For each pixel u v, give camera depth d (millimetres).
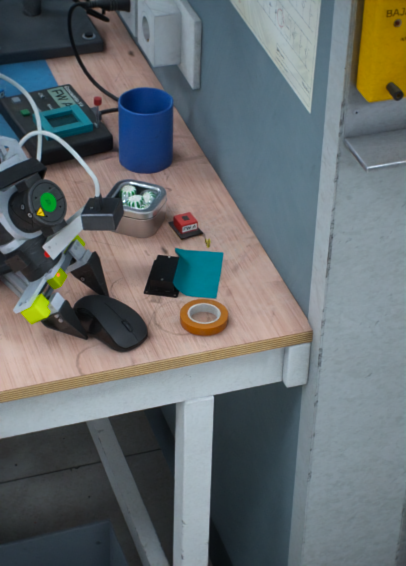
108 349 1859
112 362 1839
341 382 1937
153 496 2752
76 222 1805
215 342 1876
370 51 1610
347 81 1663
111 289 1959
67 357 1845
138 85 2395
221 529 2521
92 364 1835
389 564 2189
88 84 2393
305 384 1965
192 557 2089
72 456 2831
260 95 1948
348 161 1729
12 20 2516
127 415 2928
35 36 2473
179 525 2061
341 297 1850
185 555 2082
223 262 2014
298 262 1918
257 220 2049
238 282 1979
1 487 2760
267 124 1941
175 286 1944
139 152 2162
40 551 2408
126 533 2676
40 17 2528
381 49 1605
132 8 2280
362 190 1761
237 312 1927
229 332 1893
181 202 2128
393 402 1991
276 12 1834
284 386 2061
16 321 1899
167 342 1873
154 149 2161
